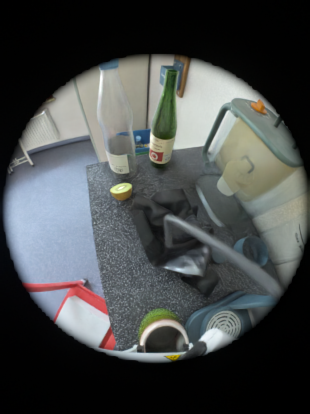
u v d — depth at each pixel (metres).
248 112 0.190
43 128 1.282
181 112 0.631
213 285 0.294
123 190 0.343
